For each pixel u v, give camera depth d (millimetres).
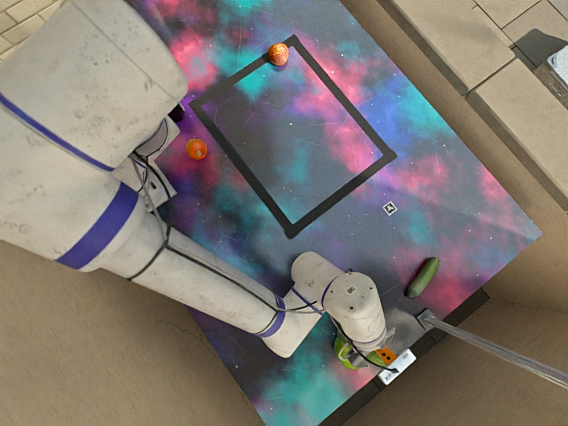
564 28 2152
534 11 2170
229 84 1110
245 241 1024
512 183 1151
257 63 1125
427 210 1050
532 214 1164
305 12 1161
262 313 524
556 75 1721
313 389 956
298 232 1031
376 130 1092
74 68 249
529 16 2163
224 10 1157
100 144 283
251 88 1109
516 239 1040
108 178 325
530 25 2152
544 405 1064
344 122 1095
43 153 255
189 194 1045
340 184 1059
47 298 913
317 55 1134
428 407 1413
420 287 966
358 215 1044
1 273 829
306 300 617
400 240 1033
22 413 646
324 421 1734
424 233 1038
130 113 288
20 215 264
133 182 865
